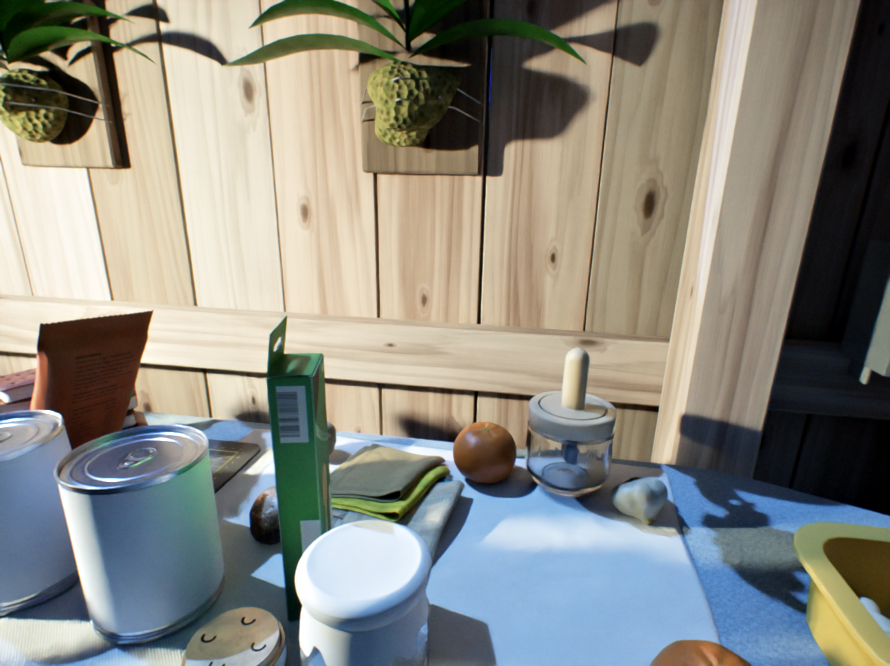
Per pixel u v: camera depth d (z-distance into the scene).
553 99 0.585
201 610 0.329
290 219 0.680
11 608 0.327
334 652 0.236
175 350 0.727
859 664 0.274
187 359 0.728
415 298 0.684
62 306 0.736
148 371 0.791
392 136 0.570
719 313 0.505
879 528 0.341
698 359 0.522
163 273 0.735
